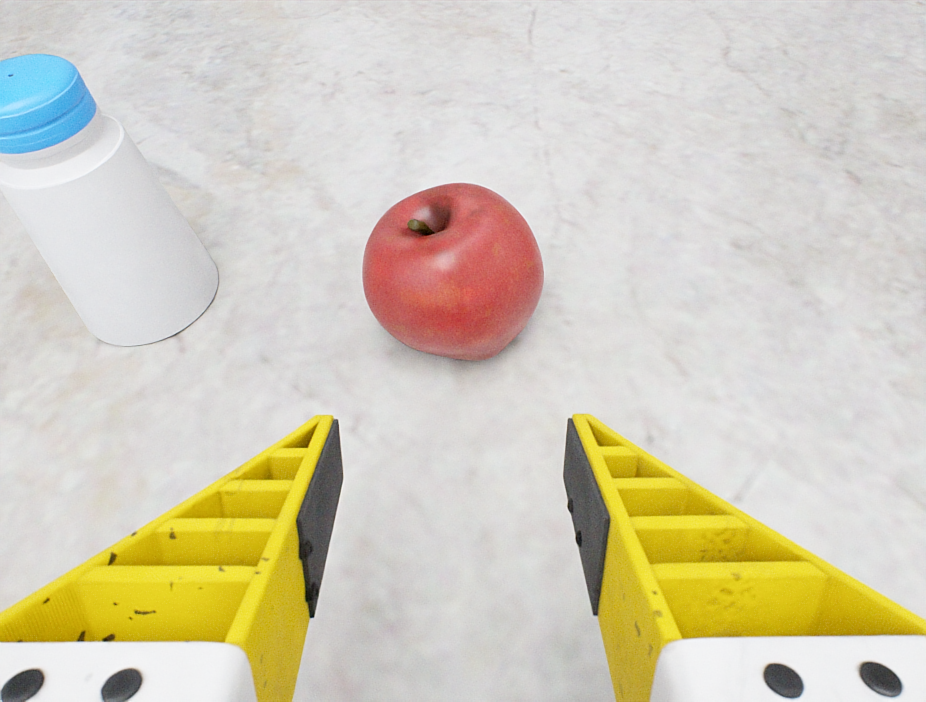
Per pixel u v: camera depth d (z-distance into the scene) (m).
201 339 0.271
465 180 0.329
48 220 0.221
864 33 0.406
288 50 0.427
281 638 0.094
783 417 0.234
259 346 0.267
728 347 0.255
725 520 0.101
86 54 0.440
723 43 0.405
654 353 0.255
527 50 0.411
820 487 0.216
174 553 0.101
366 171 0.338
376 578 0.205
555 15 0.440
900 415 0.232
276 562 0.092
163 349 0.269
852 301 0.267
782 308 0.266
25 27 0.473
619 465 0.122
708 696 0.071
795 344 0.254
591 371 0.251
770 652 0.076
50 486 0.231
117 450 0.239
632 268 0.285
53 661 0.075
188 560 0.102
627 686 0.094
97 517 0.222
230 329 0.274
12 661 0.075
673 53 0.400
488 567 0.205
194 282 0.270
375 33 0.436
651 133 0.348
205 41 0.442
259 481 0.112
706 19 0.427
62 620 0.088
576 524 0.128
